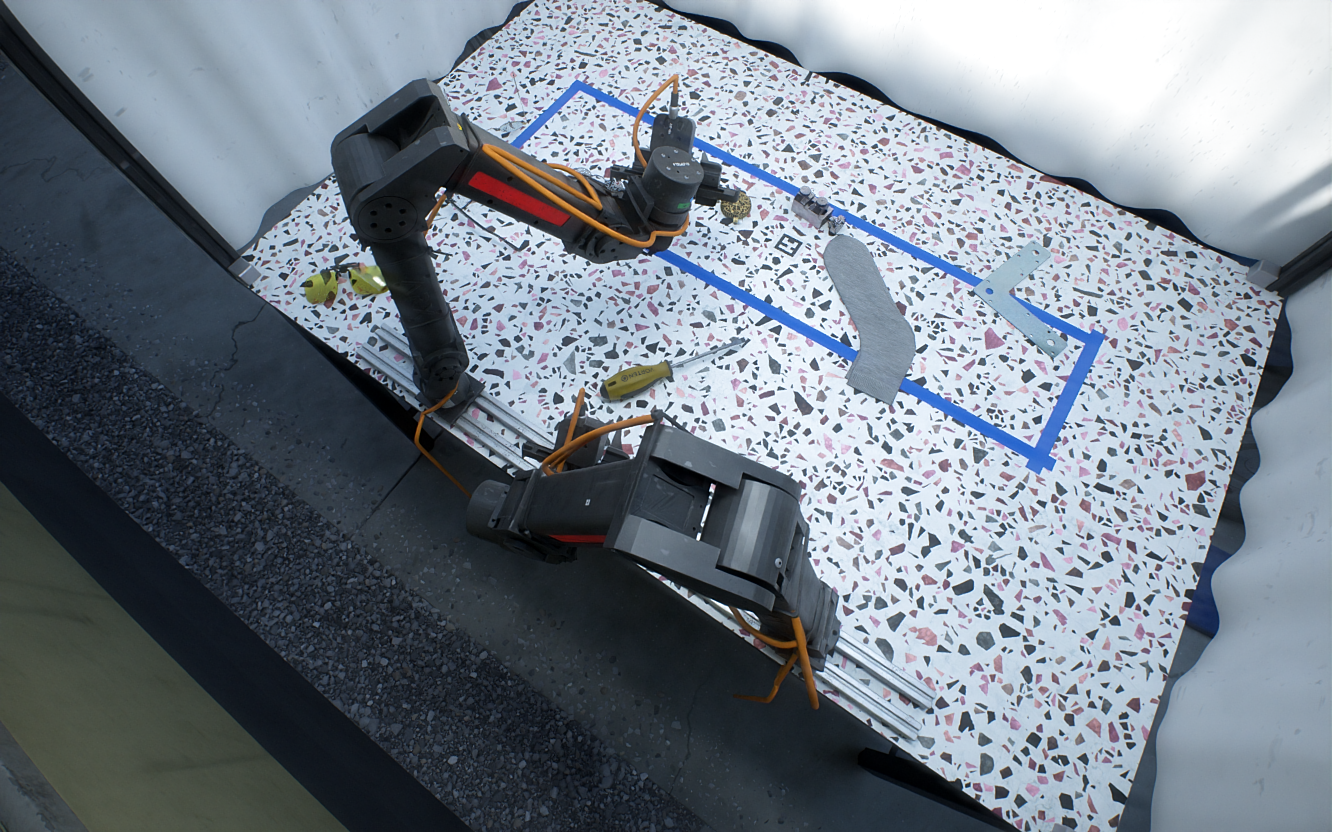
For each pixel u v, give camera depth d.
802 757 1.405
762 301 0.948
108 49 0.737
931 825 1.347
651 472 0.405
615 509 0.409
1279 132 0.830
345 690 1.477
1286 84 0.789
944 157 1.063
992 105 1.034
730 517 0.403
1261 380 1.269
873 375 0.890
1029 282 0.957
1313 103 0.779
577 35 1.203
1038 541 0.795
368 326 0.940
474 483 1.679
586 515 0.440
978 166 1.054
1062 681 0.728
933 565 0.785
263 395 1.795
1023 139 1.033
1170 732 0.686
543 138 1.092
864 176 1.047
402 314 0.658
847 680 0.714
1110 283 0.954
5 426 1.582
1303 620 0.638
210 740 0.979
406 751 1.419
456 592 1.563
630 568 1.583
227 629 1.427
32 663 0.837
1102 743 0.701
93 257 2.010
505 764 1.409
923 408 0.873
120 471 1.704
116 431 1.755
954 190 1.033
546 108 1.122
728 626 0.759
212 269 1.982
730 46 1.184
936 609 0.763
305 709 1.329
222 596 1.567
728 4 1.185
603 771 1.396
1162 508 0.810
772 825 1.352
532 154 1.077
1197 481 0.824
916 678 0.732
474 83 1.152
